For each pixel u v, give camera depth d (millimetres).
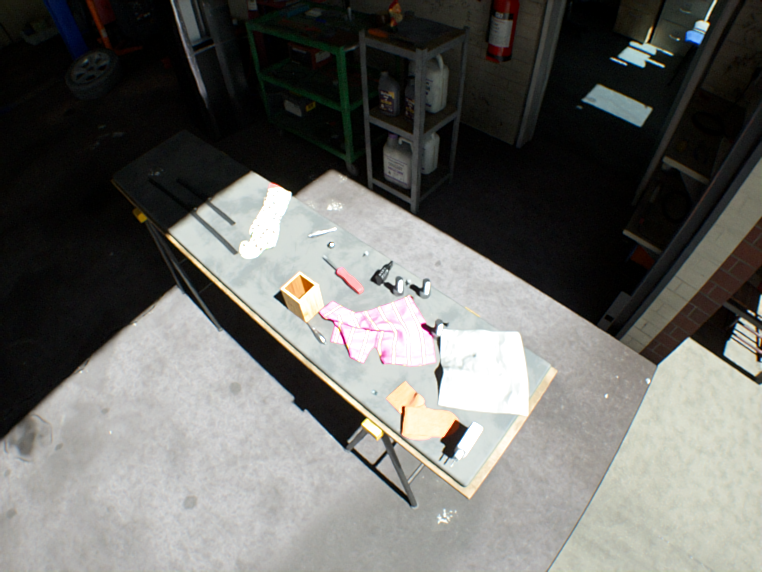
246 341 1915
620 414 1643
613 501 1435
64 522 1404
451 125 2882
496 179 2527
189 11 2166
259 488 1528
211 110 2651
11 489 1467
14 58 4770
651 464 1504
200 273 2162
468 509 1464
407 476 1548
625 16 3846
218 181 1451
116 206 2524
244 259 1230
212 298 2064
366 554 1382
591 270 2097
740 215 1093
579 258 2146
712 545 1281
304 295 1024
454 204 2402
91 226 2427
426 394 971
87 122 3255
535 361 1009
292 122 2737
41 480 1501
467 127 2865
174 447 1620
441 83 1938
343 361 1028
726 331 1842
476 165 2610
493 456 907
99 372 1825
